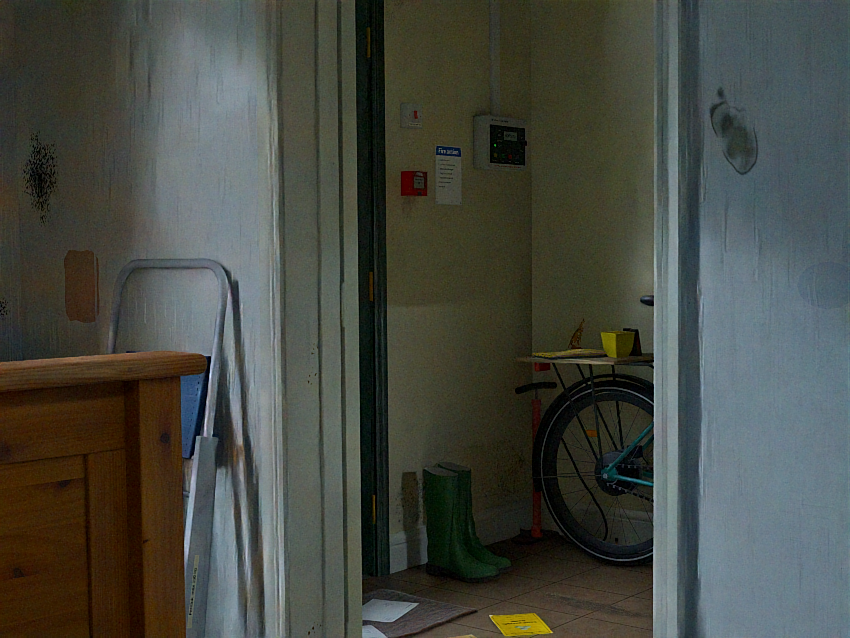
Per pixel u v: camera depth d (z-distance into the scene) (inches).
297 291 112.21
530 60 206.13
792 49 81.48
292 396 112.09
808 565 82.43
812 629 82.45
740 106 83.91
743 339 84.56
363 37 175.92
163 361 69.71
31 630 67.63
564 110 202.70
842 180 79.85
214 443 114.04
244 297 114.41
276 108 110.11
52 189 131.74
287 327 111.40
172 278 120.47
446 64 189.84
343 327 116.95
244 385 114.93
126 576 71.28
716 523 86.41
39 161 132.95
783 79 81.96
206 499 113.50
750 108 83.47
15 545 66.85
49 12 130.72
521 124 199.97
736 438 85.20
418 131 185.38
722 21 84.41
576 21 200.52
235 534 116.64
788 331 82.56
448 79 190.30
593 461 186.68
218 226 116.12
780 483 83.39
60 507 68.64
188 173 118.36
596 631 153.56
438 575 180.48
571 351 187.90
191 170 118.08
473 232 195.92
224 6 114.30
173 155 119.57
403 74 182.51
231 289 115.43
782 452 83.20
